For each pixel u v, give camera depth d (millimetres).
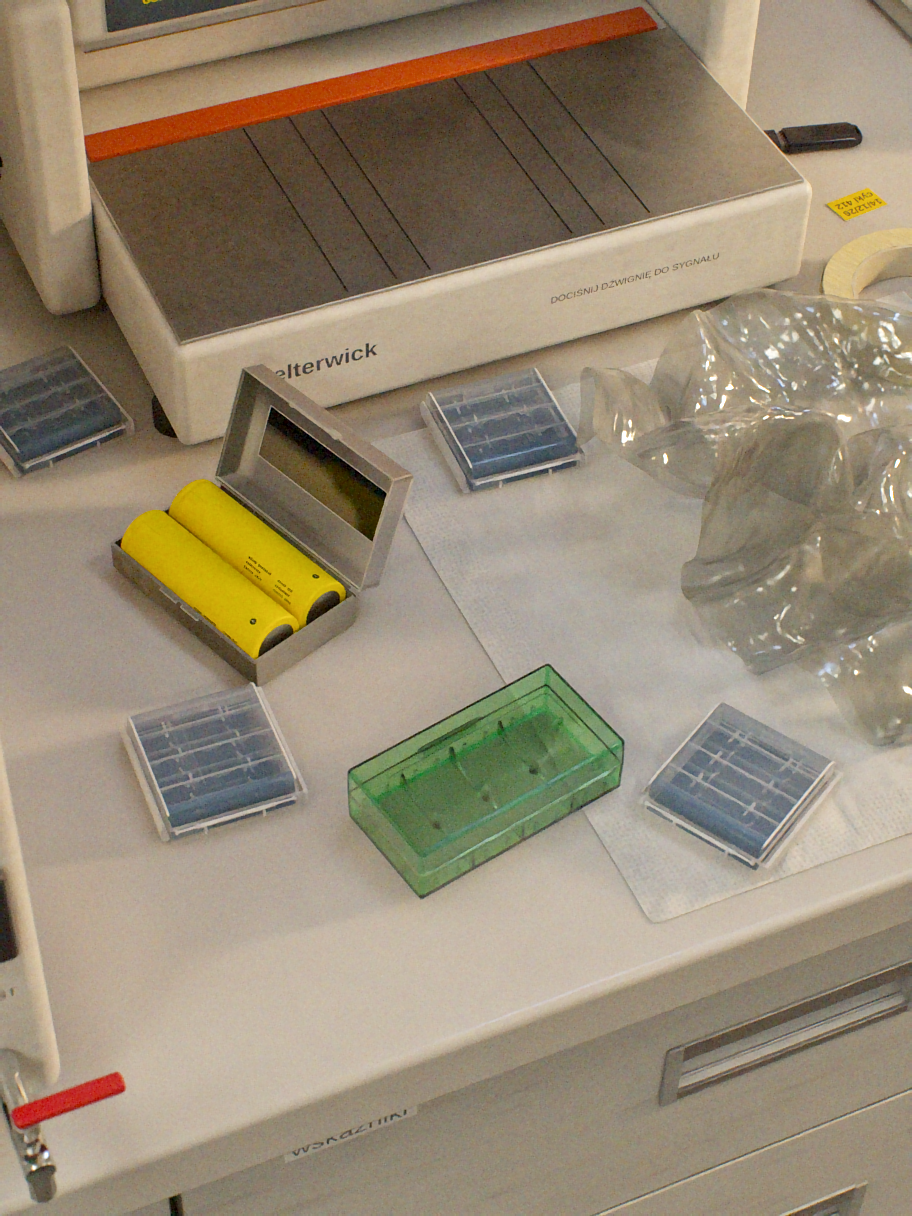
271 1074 891
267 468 1084
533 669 1035
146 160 1166
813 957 1039
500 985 921
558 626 1054
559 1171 1081
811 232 1258
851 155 1307
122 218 1133
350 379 1124
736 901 951
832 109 1337
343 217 1137
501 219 1138
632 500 1111
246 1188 972
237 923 939
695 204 1149
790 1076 1113
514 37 1246
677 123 1196
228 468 1092
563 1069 1015
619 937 938
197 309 1087
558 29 1252
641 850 967
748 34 1234
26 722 1010
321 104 1201
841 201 1276
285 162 1167
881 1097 1172
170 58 1210
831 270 1203
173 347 1073
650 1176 1125
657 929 941
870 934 981
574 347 1188
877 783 994
